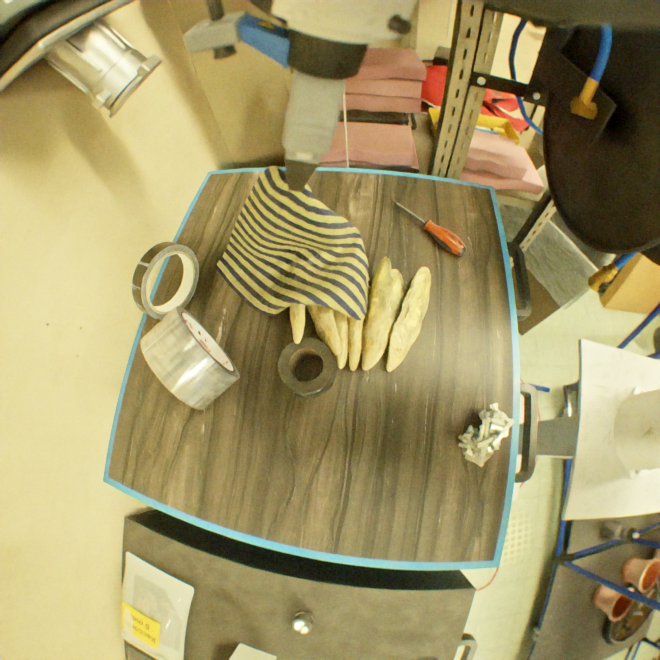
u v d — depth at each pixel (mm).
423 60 912
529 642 695
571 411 1056
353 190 480
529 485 1079
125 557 307
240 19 116
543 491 1052
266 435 345
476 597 892
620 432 342
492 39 262
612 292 1251
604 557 718
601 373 403
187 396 285
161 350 276
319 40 121
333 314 354
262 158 929
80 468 296
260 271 423
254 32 121
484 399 335
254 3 103
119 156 338
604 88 177
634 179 178
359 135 612
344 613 269
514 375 342
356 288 349
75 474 284
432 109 704
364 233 443
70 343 300
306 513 305
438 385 349
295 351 343
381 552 278
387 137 602
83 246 309
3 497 162
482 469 303
